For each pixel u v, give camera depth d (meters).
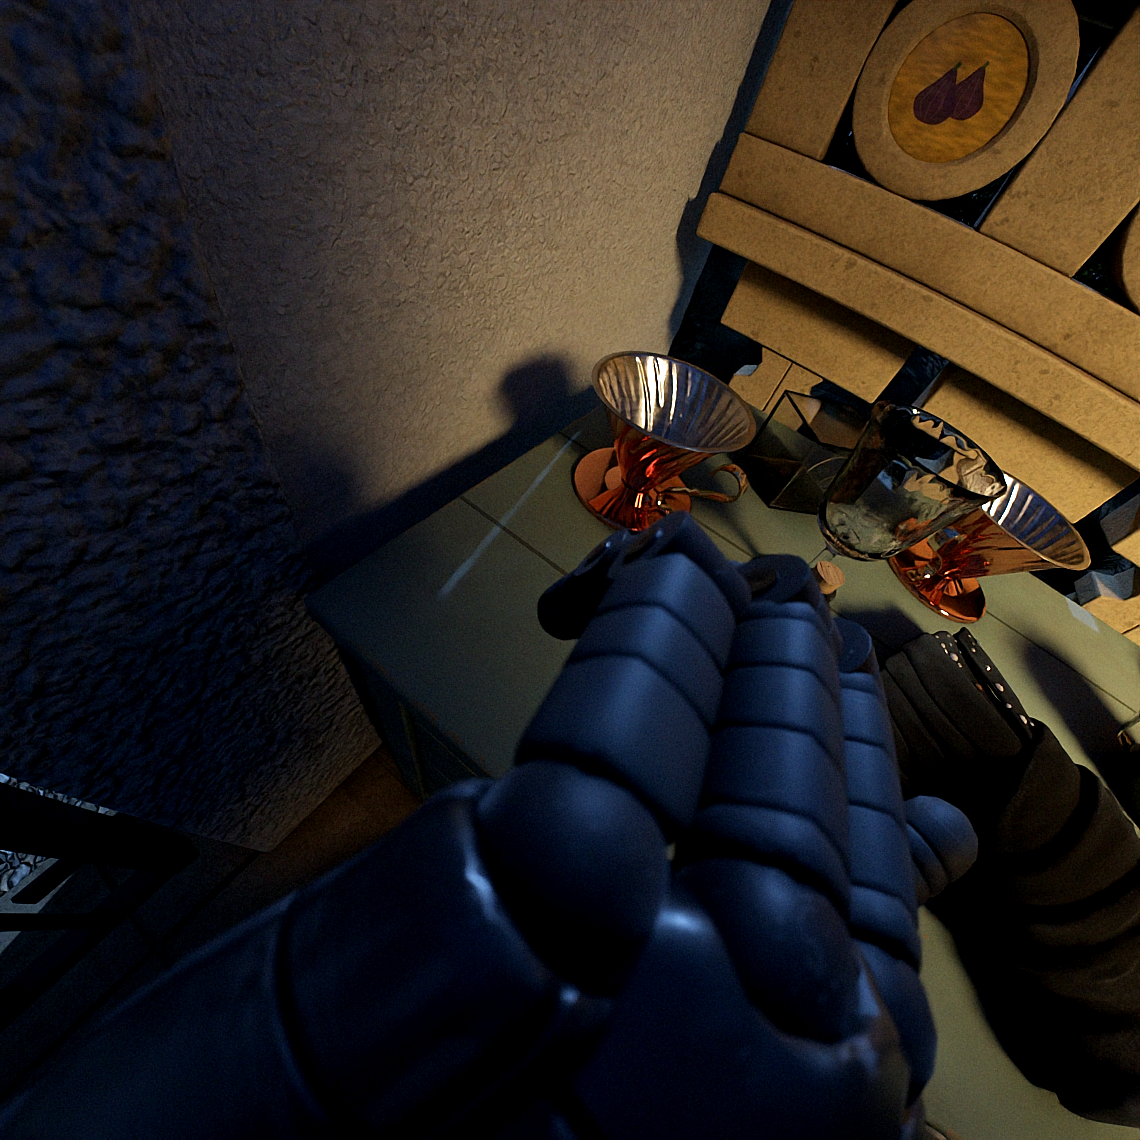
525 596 0.282
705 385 0.338
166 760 0.301
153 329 0.161
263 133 0.160
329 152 0.184
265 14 0.137
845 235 0.419
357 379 0.273
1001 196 0.346
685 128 0.392
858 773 0.055
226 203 0.165
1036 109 0.304
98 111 0.113
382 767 0.660
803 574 0.063
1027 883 0.186
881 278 0.405
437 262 0.269
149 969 0.453
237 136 0.154
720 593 0.051
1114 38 0.261
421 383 0.323
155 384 0.173
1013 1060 0.175
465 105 0.220
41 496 0.159
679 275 0.590
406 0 0.168
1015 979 0.184
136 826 0.399
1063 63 0.281
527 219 0.308
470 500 0.323
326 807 0.609
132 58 0.112
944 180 0.362
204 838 0.549
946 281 0.393
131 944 0.462
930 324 0.402
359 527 0.360
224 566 0.255
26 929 0.320
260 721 0.375
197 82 0.135
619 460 0.335
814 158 0.406
